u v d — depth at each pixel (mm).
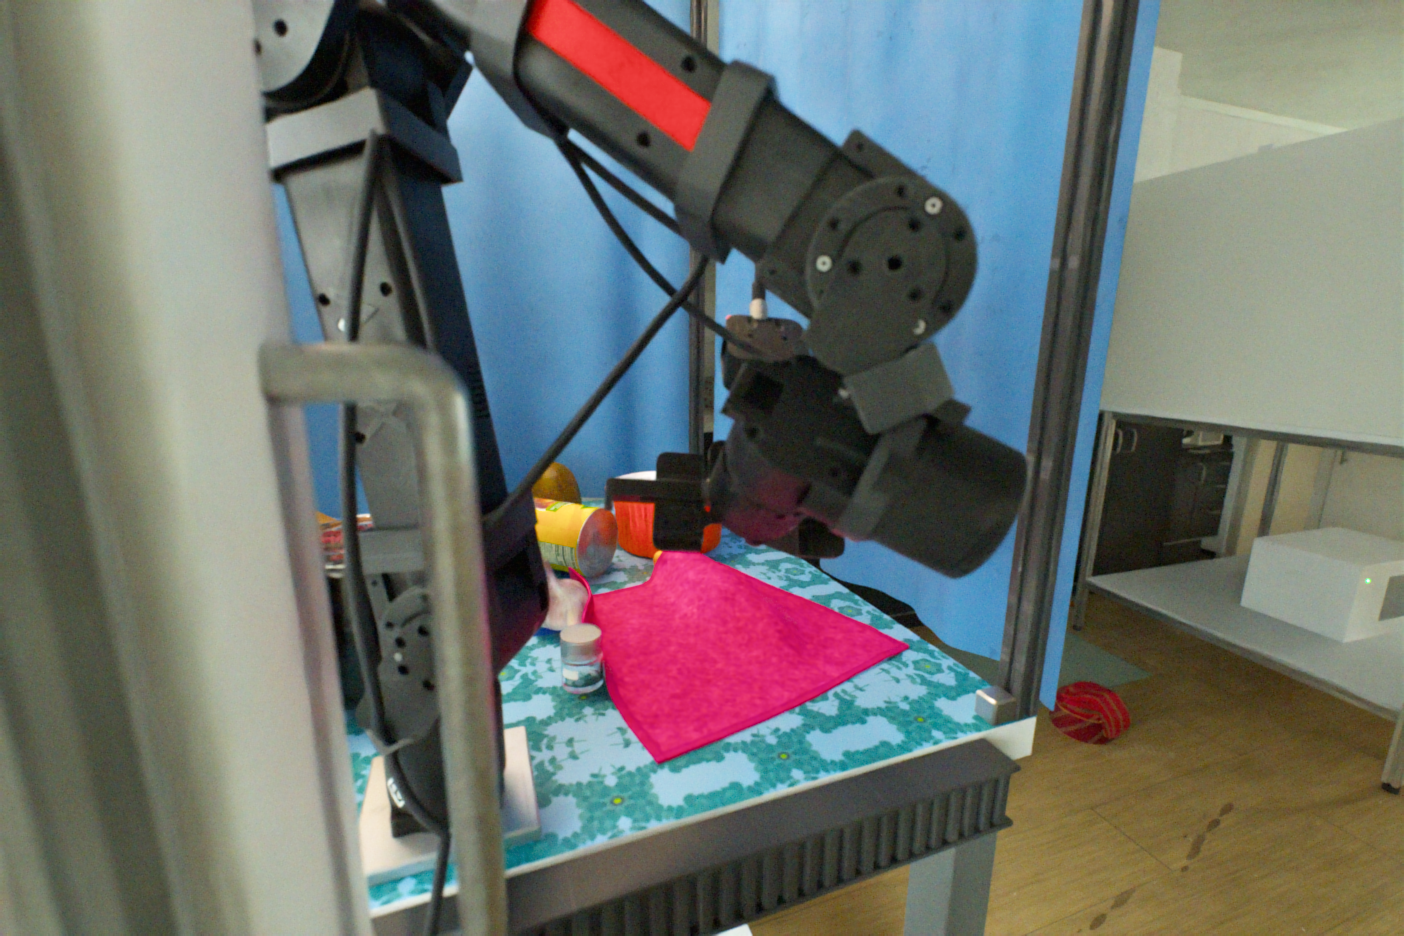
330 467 841
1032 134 416
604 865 301
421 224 266
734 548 746
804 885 330
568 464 966
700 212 227
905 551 248
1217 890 1253
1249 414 1755
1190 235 1877
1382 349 1482
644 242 930
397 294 252
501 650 281
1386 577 1823
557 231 886
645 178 244
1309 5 2157
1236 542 3000
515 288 879
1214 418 1848
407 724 282
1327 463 3119
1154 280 1988
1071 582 403
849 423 245
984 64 448
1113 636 2324
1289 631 1894
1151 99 2484
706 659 484
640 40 217
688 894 300
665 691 440
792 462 236
